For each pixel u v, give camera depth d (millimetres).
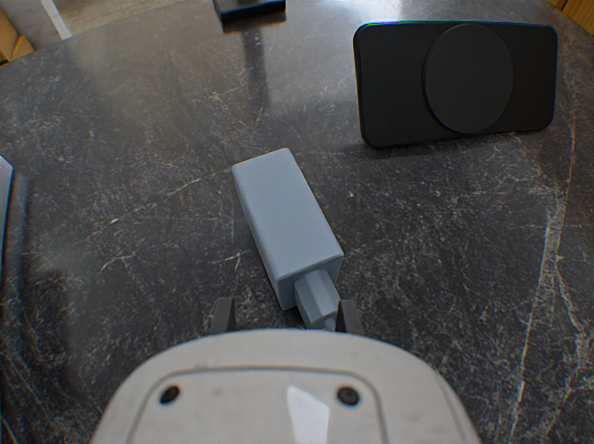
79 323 155
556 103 222
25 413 133
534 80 186
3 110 236
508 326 149
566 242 168
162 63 247
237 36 260
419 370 55
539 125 200
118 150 206
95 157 204
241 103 221
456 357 144
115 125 217
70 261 170
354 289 161
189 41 260
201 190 189
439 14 277
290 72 235
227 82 232
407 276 163
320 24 265
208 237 175
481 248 168
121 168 199
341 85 227
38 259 171
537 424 127
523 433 125
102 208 186
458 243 170
